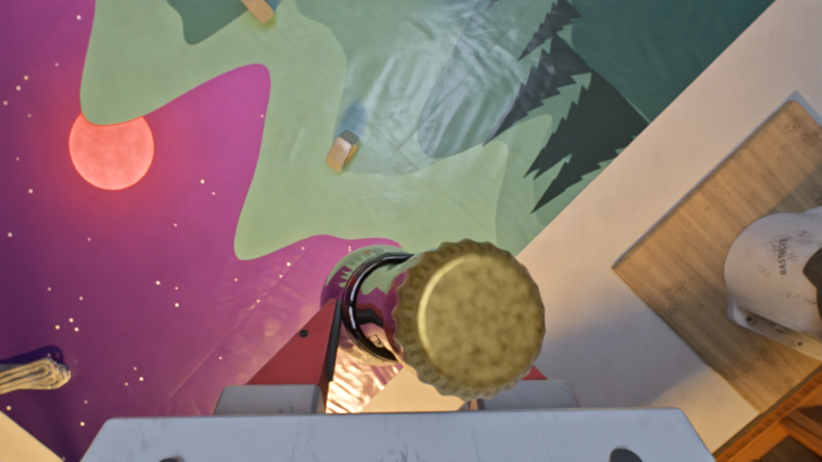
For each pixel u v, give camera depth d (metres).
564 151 0.509
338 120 0.510
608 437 0.084
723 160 0.507
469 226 0.526
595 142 0.507
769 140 0.490
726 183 0.499
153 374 0.568
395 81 0.502
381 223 0.528
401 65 0.499
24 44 0.505
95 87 0.511
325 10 0.491
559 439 0.084
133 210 0.534
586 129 0.505
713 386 0.552
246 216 0.531
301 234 0.533
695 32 0.485
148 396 0.573
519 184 0.517
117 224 0.537
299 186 0.524
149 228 0.537
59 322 0.559
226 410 0.104
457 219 0.525
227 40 0.499
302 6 0.491
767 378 0.535
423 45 0.495
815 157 0.492
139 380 0.569
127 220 0.536
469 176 0.517
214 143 0.518
